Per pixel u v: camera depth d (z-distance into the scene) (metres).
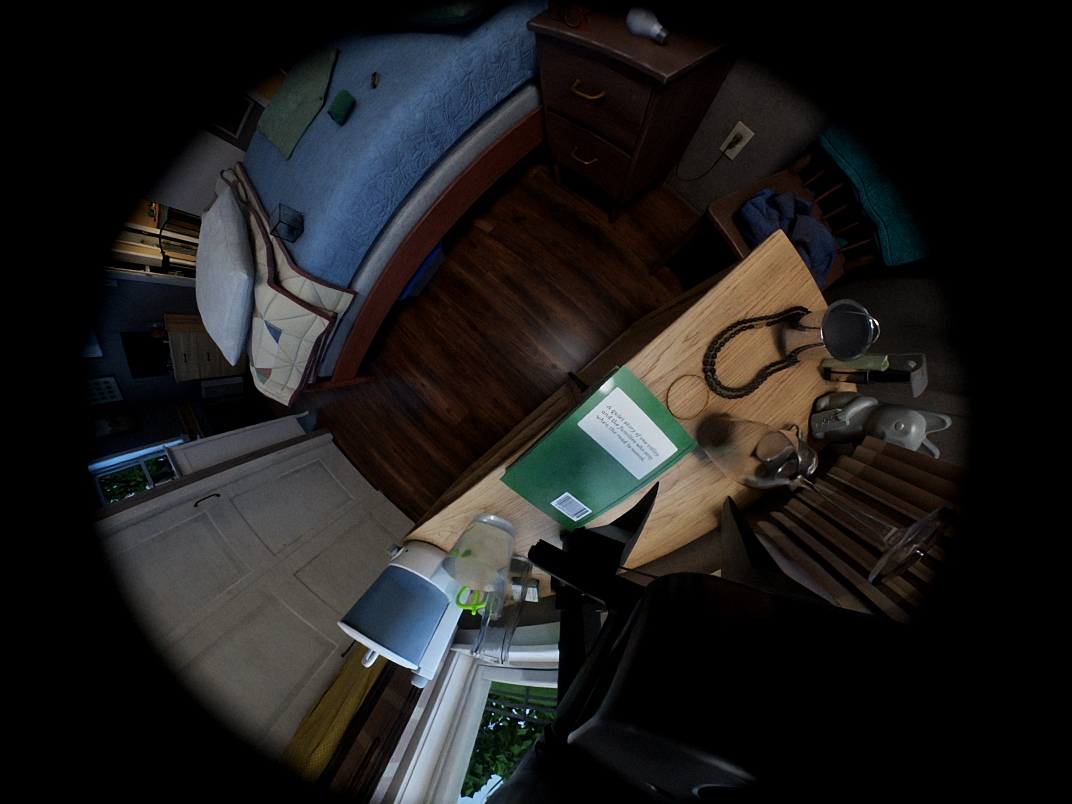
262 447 0.965
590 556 0.093
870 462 0.098
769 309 0.168
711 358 0.208
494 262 0.828
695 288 0.319
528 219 0.731
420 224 0.540
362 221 0.400
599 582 0.087
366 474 1.482
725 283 0.174
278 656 0.356
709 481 0.255
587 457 0.245
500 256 0.814
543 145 0.571
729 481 0.248
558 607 0.190
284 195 0.305
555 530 0.337
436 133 0.290
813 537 0.119
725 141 0.249
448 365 1.034
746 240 0.289
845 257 0.217
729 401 0.217
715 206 0.285
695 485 0.262
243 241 0.272
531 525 0.343
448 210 0.558
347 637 0.626
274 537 0.719
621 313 0.804
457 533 0.393
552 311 0.860
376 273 0.611
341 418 1.346
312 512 0.992
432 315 0.964
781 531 0.159
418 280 0.879
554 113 0.302
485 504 0.346
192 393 1.218
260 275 0.329
